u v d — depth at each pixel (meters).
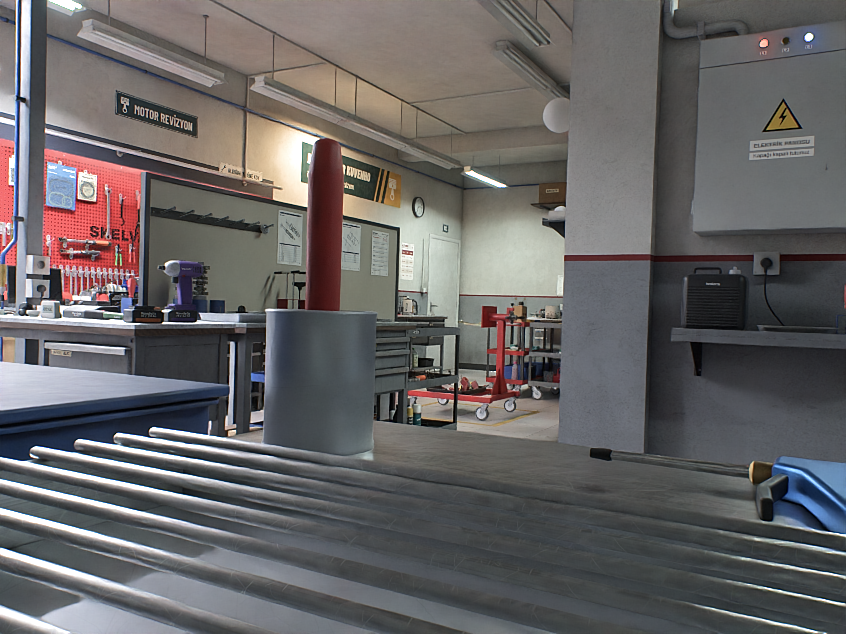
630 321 2.900
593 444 2.971
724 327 2.615
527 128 9.124
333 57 6.790
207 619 0.148
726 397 2.797
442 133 9.591
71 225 5.721
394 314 5.119
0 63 5.242
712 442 2.821
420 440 0.578
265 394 0.529
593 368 2.972
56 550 0.294
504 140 9.275
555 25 5.878
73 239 5.705
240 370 2.982
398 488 0.269
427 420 5.046
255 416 6.274
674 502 0.412
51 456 0.302
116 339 2.551
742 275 2.603
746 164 2.610
